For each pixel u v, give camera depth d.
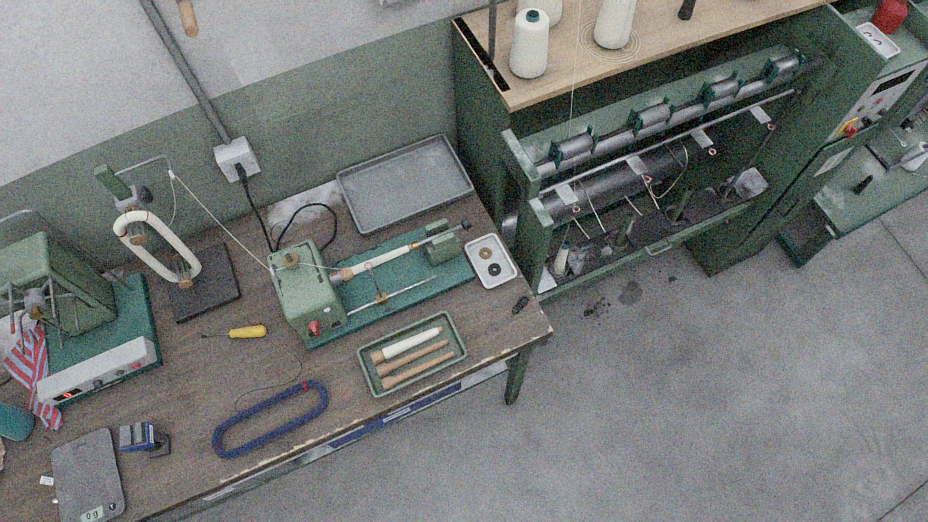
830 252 2.466
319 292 1.216
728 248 2.193
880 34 1.383
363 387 1.312
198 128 1.221
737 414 2.143
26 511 1.169
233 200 1.471
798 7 1.311
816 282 2.398
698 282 2.401
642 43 1.239
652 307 2.349
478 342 1.361
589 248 1.723
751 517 1.969
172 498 1.195
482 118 1.356
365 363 1.333
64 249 1.207
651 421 2.135
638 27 1.264
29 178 1.100
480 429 2.125
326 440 1.281
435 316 1.363
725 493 2.010
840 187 2.232
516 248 1.535
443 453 2.085
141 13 0.940
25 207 1.155
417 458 2.077
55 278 1.131
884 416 2.124
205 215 1.468
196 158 1.291
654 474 2.046
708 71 1.480
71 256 1.229
